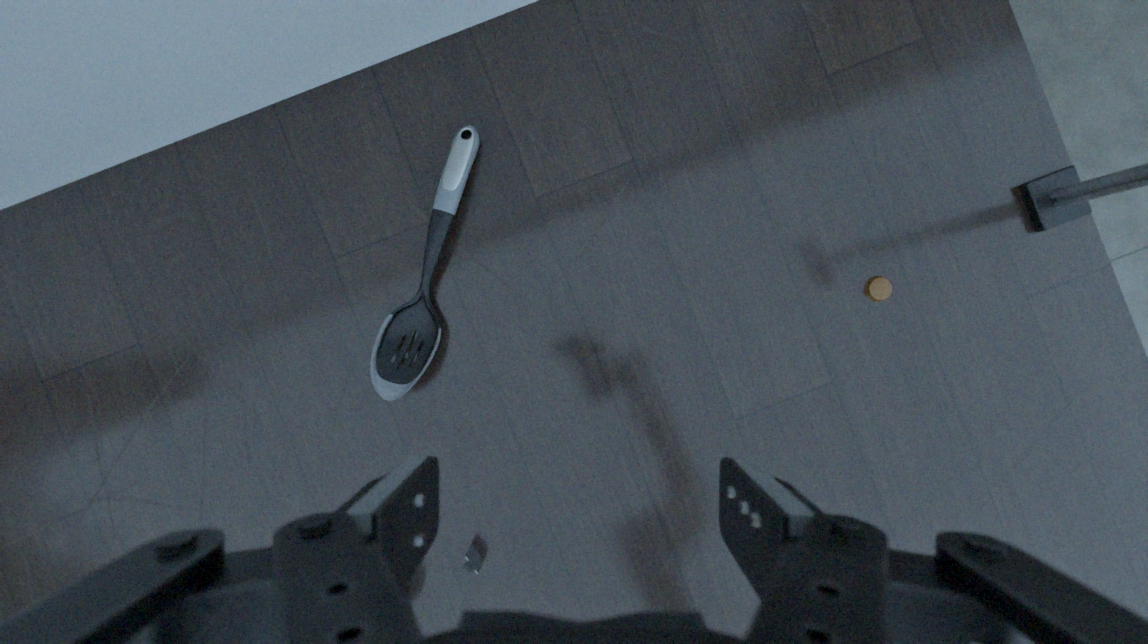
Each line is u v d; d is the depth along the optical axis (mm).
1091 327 553
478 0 518
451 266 554
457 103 554
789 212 554
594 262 554
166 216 554
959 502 553
